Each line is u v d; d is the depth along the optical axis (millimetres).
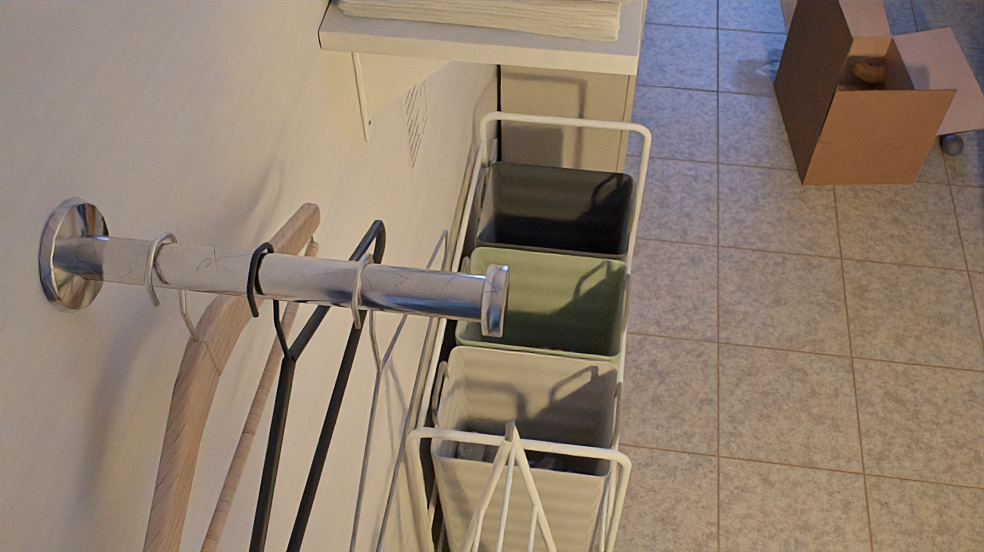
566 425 1903
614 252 2206
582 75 2295
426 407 1612
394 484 644
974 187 2774
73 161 502
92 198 525
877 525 2133
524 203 2128
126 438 597
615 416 1652
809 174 2745
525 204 2130
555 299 1987
